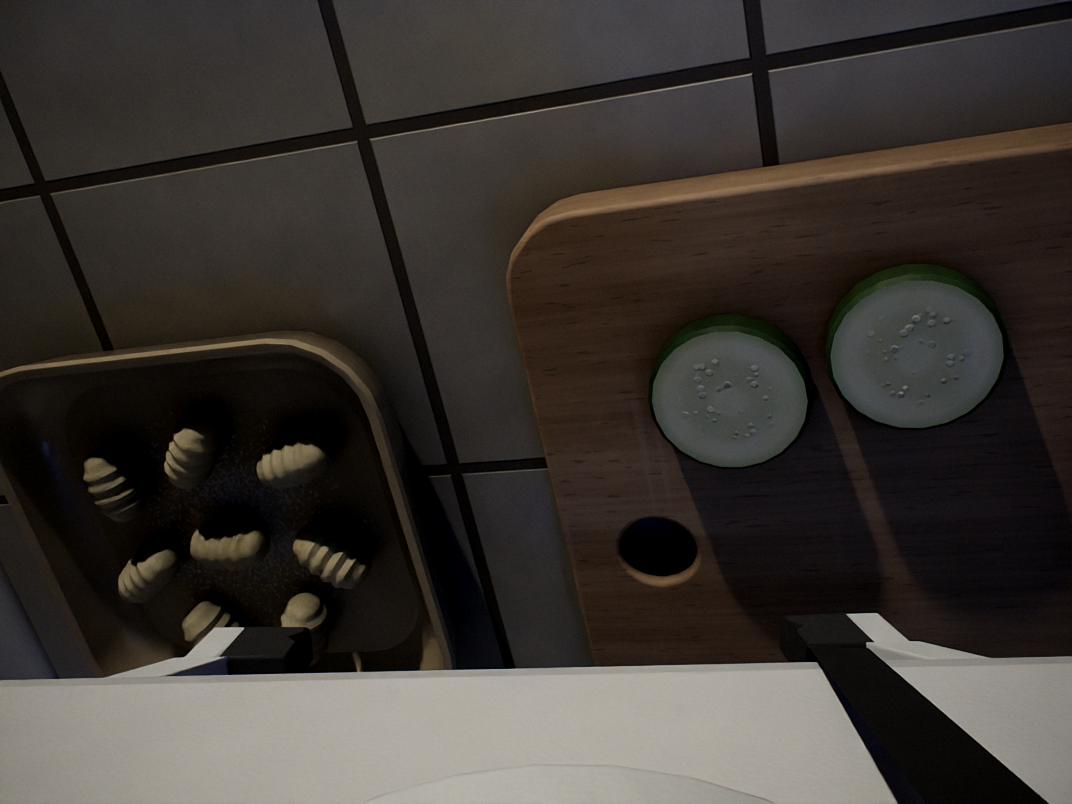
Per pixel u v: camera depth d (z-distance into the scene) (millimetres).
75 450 361
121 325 341
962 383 256
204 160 307
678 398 276
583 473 304
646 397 288
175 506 362
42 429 357
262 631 162
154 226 321
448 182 293
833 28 252
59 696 110
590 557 317
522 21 268
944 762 67
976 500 279
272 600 372
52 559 366
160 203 317
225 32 288
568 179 284
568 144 280
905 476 281
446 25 273
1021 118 252
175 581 379
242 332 331
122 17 293
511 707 104
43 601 409
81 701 108
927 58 251
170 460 331
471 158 288
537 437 323
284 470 321
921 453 277
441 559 354
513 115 280
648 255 270
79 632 376
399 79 283
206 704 107
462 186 292
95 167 316
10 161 322
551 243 274
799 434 273
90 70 302
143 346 342
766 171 265
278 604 372
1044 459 270
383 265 309
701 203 261
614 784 58
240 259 319
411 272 308
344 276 314
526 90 276
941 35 248
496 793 57
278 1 281
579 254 274
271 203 308
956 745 71
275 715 104
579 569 320
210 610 369
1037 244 247
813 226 257
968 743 72
